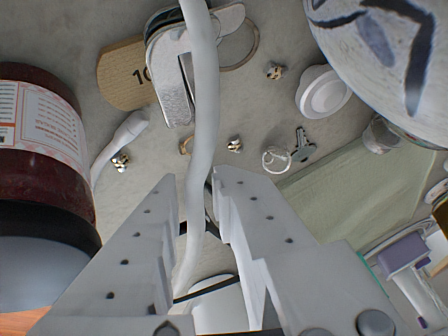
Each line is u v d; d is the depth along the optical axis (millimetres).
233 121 198
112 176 197
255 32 150
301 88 175
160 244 79
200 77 74
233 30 129
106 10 121
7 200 81
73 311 61
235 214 92
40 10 111
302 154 249
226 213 99
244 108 193
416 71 83
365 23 89
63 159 106
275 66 172
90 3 117
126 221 88
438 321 579
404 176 360
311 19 119
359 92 116
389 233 578
